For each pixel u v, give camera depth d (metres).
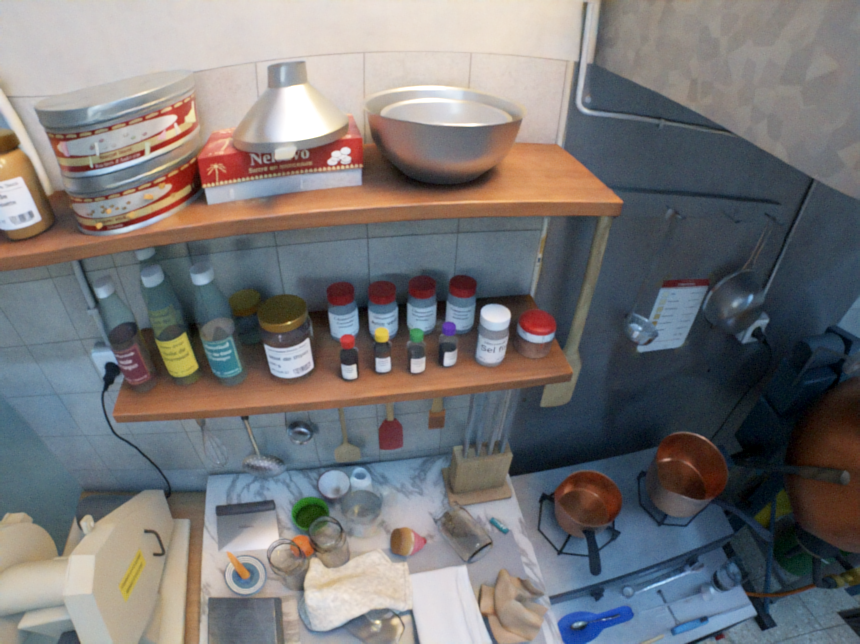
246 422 0.934
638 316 0.987
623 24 0.525
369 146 0.659
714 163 0.773
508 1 0.556
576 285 0.917
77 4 0.454
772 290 1.047
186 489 1.146
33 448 0.961
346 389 0.710
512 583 0.922
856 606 1.576
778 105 0.327
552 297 0.926
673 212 0.774
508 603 0.838
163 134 0.435
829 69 0.284
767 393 1.208
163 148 0.444
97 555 0.595
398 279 0.836
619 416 1.257
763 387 1.366
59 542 1.294
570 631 0.971
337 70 0.584
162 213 0.485
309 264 0.783
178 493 1.134
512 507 1.085
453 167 0.511
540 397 1.128
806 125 0.306
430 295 0.759
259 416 1.002
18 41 0.467
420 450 1.181
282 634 0.798
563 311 0.956
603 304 0.964
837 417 0.881
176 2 0.475
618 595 1.043
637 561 1.034
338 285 0.752
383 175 0.575
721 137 0.736
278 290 0.804
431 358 0.767
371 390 0.711
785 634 1.490
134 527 0.747
